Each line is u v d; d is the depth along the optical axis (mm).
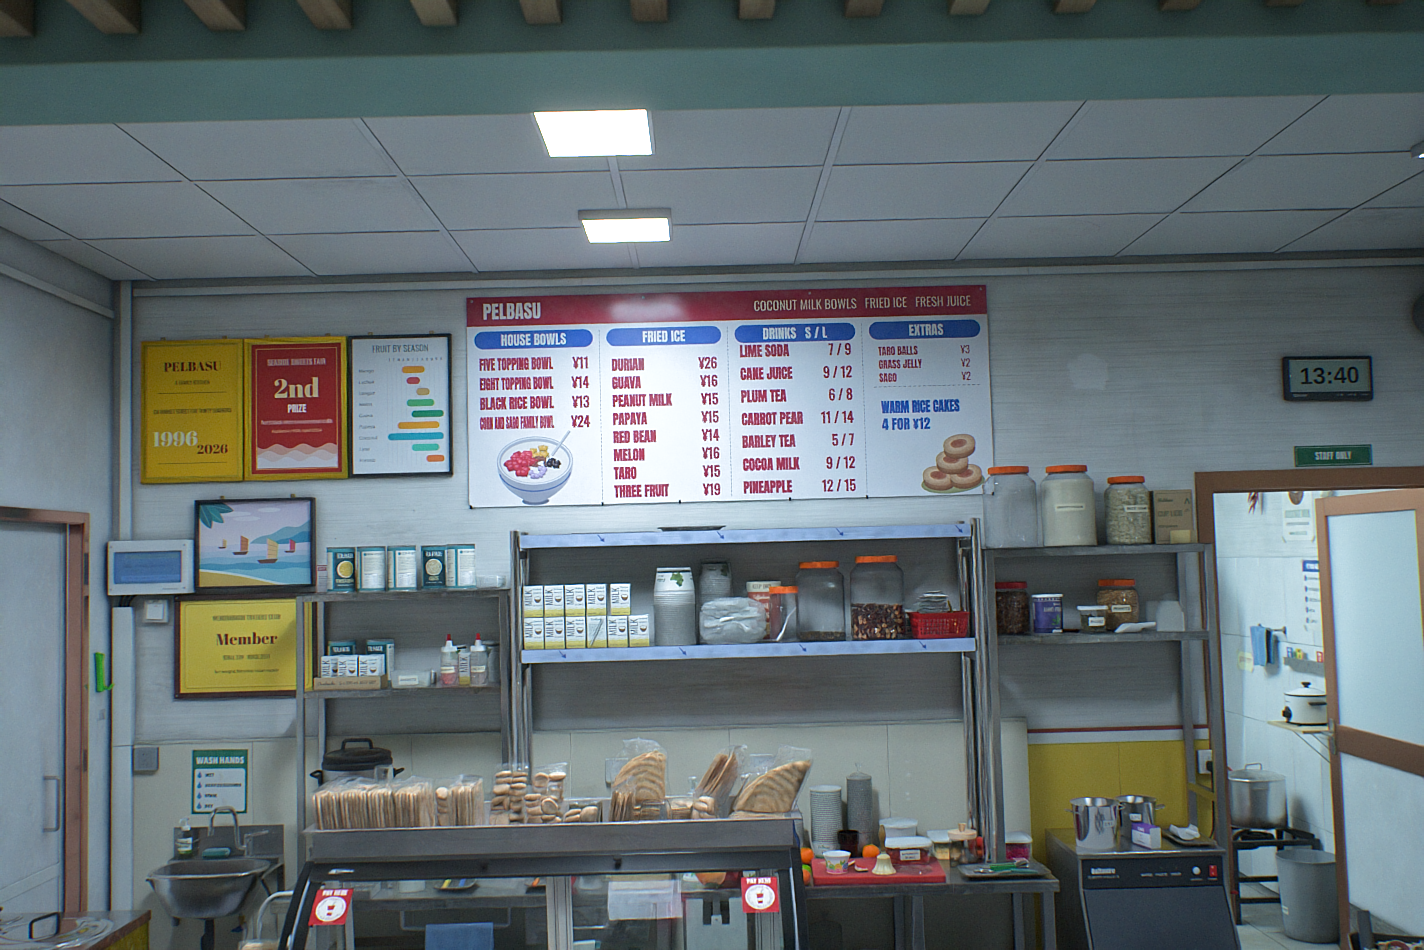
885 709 4945
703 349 5024
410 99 2018
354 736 4916
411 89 1976
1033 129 3527
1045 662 4960
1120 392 5031
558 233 4494
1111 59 1930
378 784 3276
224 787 4902
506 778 3376
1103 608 4683
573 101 2046
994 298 5052
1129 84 2035
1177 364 5039
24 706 4426
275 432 4992
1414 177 4075
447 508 4985
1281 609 6833
